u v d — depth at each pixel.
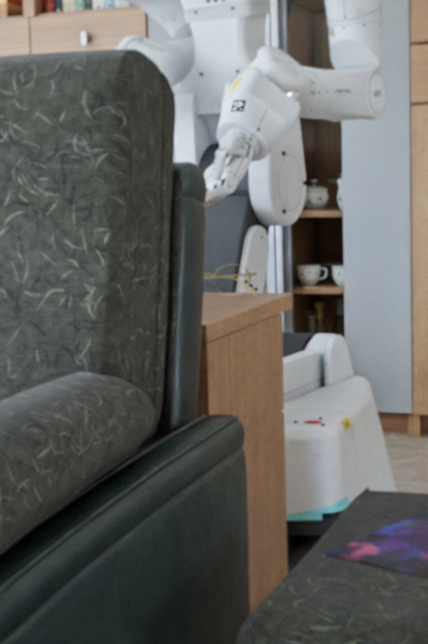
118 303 1.030
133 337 1.052
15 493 0.768
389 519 1.152
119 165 1.031
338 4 1.918
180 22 2.220
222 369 1.345
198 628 1.063
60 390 0.919
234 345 1.384
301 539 1.887
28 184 1.037
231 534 1.146
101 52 1.060
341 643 0.875
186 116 2.063
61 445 0.838
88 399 0.915
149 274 1.081
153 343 1.094
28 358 1.029
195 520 1.052
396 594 0.937
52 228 1.030
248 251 2.008
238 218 2.026
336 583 0.967
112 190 1.025
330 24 1.950
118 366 1.030
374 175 3.327
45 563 0.798
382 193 3.325
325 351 2.203
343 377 2.254
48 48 3.637
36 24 3.641
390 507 1.189
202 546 1.069
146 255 1.075
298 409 1.992
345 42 1.936
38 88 1.046
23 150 1.041
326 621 0.891
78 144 1.030
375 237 3.349
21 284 1.033
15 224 1.038
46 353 1.025
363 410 2.046
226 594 1.134
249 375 1.439
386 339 3.377
